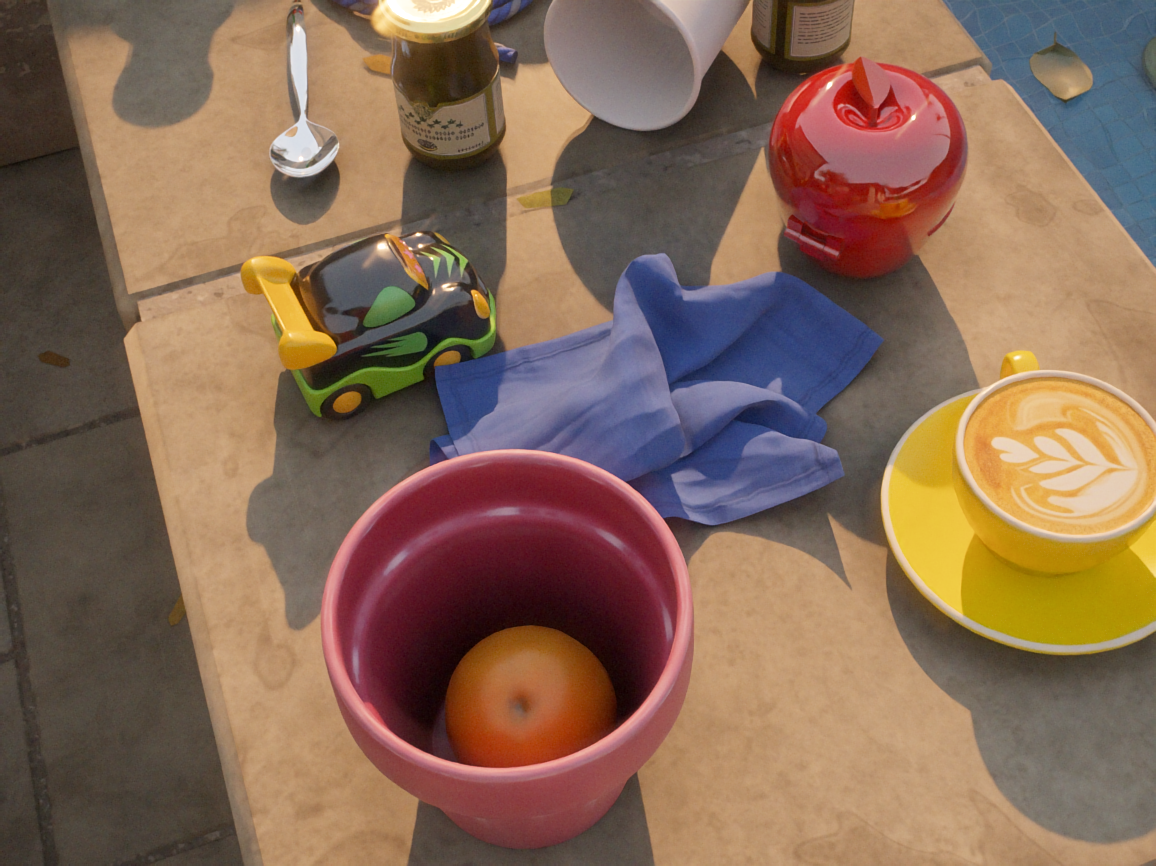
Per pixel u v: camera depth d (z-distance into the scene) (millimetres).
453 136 865
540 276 844
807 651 702
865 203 757
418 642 652
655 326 801
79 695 1712
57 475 1894
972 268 838
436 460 769
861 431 775
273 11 990
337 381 764
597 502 622
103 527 1846
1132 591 699
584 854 648
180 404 798
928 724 678
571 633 680
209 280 855
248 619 721
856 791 661
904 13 969
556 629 682
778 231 859
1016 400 704
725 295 786
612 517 624
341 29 977
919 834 649
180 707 1700
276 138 905
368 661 606
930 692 688
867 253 789
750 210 869
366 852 651
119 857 1599
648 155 903
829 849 646
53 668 1734
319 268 761
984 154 890
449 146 870
